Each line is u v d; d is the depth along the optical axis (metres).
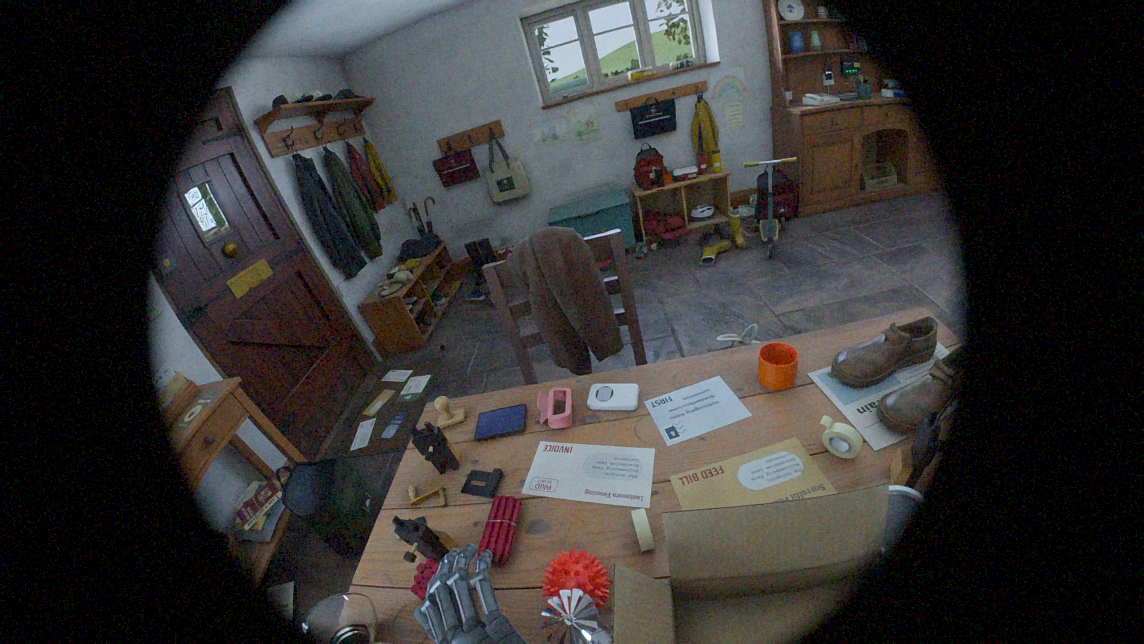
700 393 0.684
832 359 0.655
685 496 0.525
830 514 0.326
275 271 1.908
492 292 1.042
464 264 3.677
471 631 0.311
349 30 2.166
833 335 0.705
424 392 2.188
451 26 2.582
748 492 0.500
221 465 1.346
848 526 0.322
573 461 0.634
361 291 2.588
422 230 3.276
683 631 0.376
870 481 0.449
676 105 2.843
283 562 1.369
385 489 1.624
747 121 2.870
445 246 3.310
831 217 2.675
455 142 3.048
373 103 2.896
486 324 2.717
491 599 0.334
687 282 2.451
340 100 2.331
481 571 0.355
